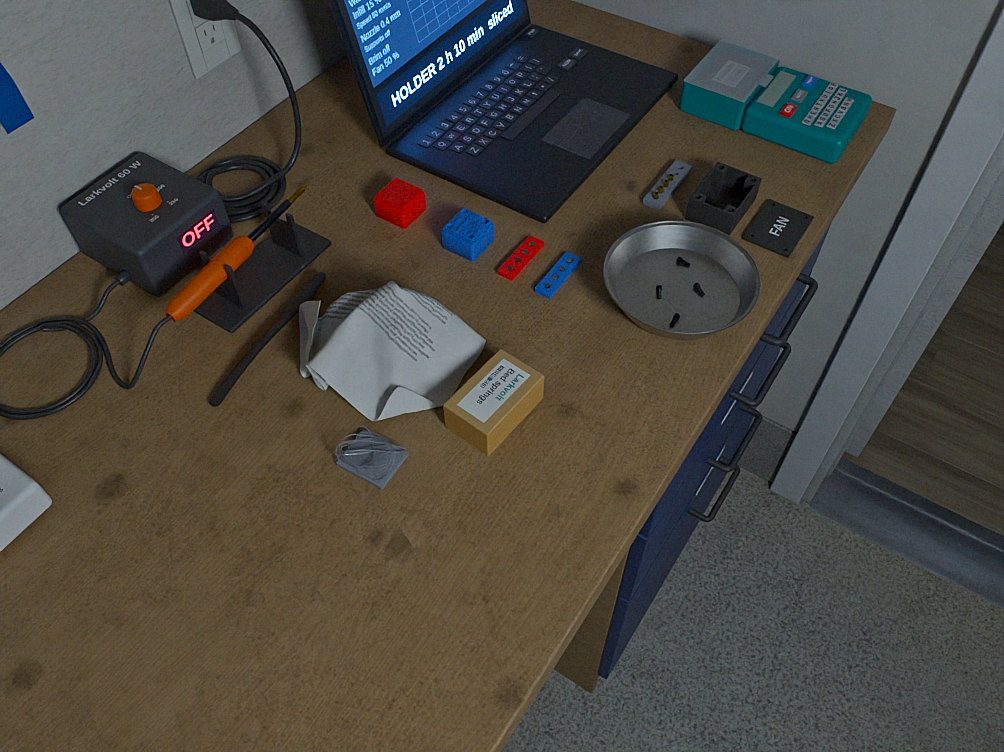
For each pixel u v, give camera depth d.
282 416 0.759
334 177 0.959
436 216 0.917
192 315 0.834
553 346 0.804
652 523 0.948
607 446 0.736
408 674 0.618
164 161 0.939
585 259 0.875
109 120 0.855
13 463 0.732
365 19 0.895
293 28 1.014
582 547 0.678
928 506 1.694
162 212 0.823
